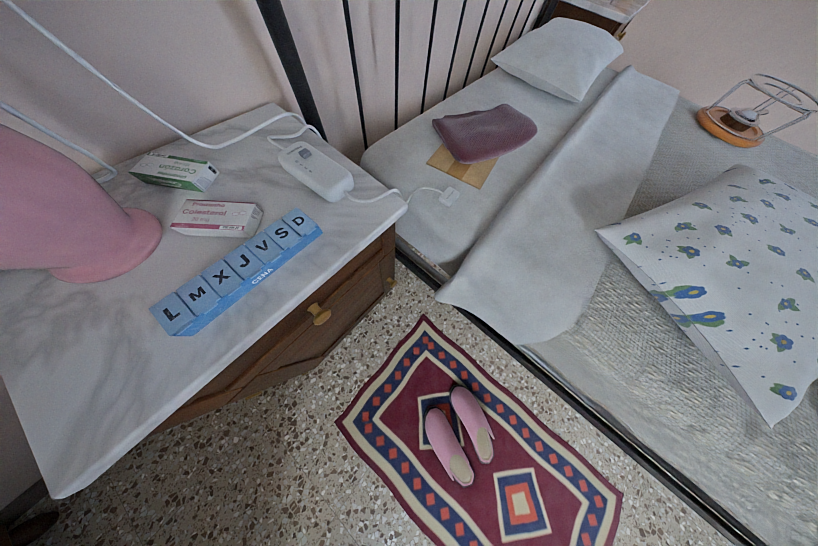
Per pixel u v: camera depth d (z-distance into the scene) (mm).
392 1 422
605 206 466
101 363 182
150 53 250
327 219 268
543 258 387
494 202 468
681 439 339
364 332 819
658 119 662
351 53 377
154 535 551
